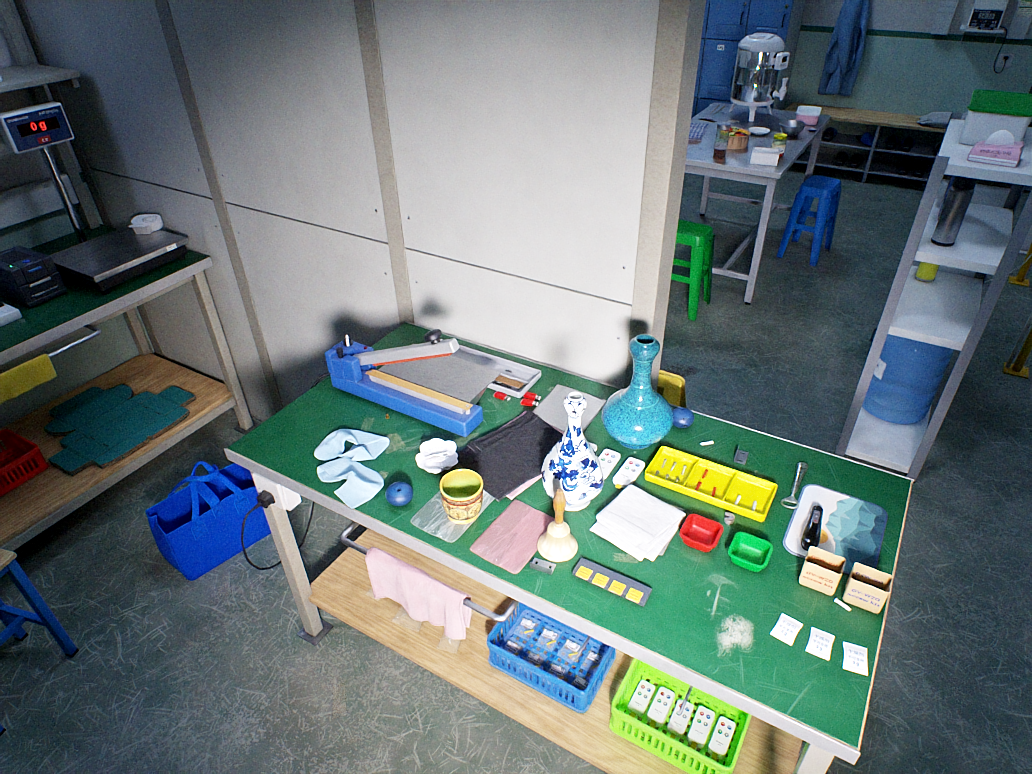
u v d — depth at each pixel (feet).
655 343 4.886
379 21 5.381
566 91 4.890
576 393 4.422
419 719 6.261
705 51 17.270
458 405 5.452
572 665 6.021
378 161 6.130
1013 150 6.497
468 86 5.277
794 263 13.691
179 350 10.050
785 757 5.352
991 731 6.077
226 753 6.043
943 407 7.932
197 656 6.823
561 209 5.425
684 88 4.542
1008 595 7.232
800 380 10.446
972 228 7.669
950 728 6.106
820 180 13.263
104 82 7.610
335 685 6.545
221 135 7.063
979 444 9.182
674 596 4.225
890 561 4.413
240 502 7.644
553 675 5.905
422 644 6.217
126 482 8.885
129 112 7.662
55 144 8.304
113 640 6.988
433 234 6.267
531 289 6.012
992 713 6.209
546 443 5.273
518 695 5.805
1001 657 6.655
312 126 6.339
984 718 6.173
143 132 7.722
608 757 5.377
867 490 4.934
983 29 14.960
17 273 7.028
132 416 8.825
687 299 12.571
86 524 8.298
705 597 4.215
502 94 5.163
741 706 3.738
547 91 4.964
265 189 7.152
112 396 9.190
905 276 7.399
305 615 6.757
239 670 6.691
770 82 12.869
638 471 5.084
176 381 9.570
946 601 7.186
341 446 5.354
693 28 4.359
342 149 6.296
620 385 6.063
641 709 5.607
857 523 4.667
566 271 5.716
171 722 6.280
